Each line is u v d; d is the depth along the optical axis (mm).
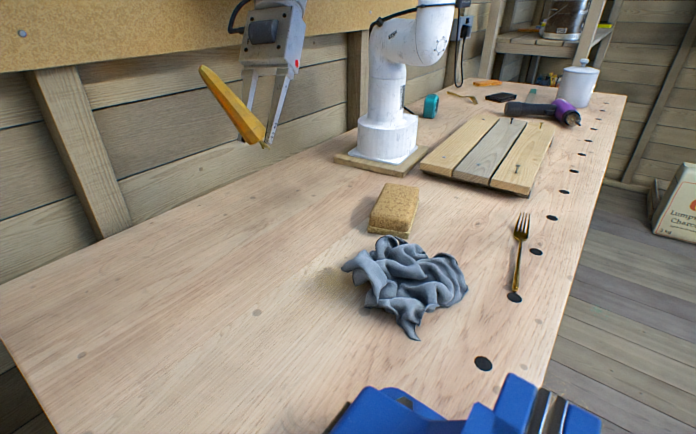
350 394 350
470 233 585
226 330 417
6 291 474
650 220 2266
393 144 783
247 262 524
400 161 790
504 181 665
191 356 387
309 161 843
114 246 559
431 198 687
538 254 537
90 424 326
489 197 689
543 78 2468
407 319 408
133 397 348
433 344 399
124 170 621
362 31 953
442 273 475
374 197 691
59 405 341
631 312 1611
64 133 496
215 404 342
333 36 939
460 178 710
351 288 476
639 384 1313
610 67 2435
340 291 472
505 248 550
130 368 375
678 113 2322
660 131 2413
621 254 1971
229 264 520
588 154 873
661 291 1724
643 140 2449
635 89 2403
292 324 425
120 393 352
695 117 2282
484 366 375
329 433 256
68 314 439
